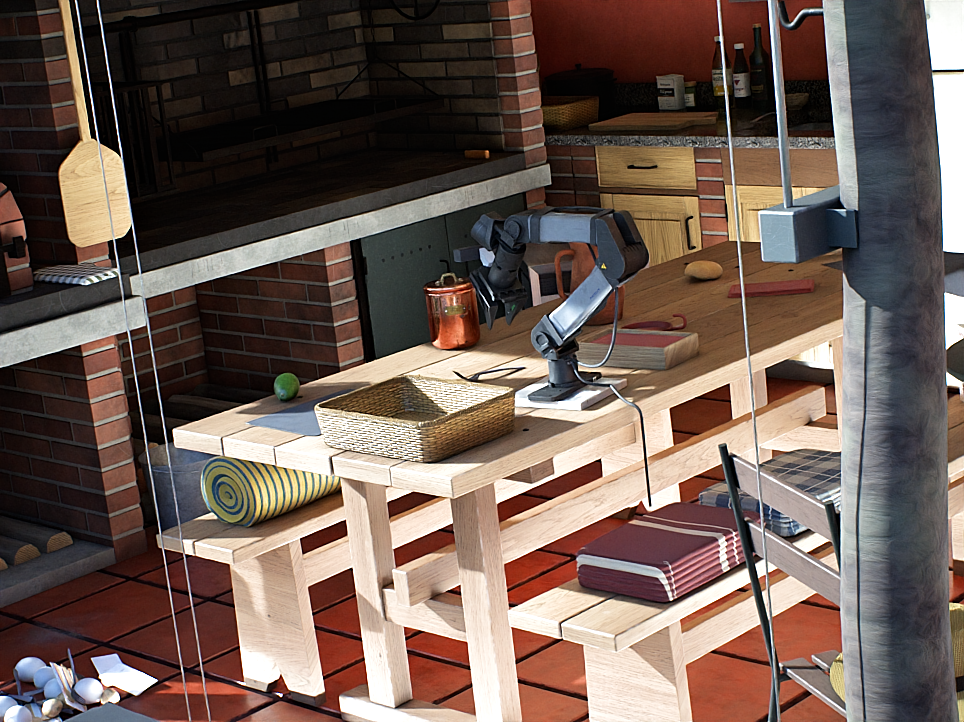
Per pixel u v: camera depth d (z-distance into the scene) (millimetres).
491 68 7382
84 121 5935
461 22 7435
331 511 4722
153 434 6624
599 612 3889
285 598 4726
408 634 5142
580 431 4044
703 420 6743
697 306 4966
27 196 6141
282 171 7582
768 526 4204
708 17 7717
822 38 7385
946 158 6425
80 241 5964
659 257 7355
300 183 7275
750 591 4296
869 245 2637
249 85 7434
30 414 6107
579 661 4839
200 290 7308
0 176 6210
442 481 3809
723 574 4014
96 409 5873
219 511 4719
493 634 4234
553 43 8293
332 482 4790
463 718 4429
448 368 4634
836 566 4483
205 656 5152
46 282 5759
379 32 7741
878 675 2770
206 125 7302
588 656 4094
